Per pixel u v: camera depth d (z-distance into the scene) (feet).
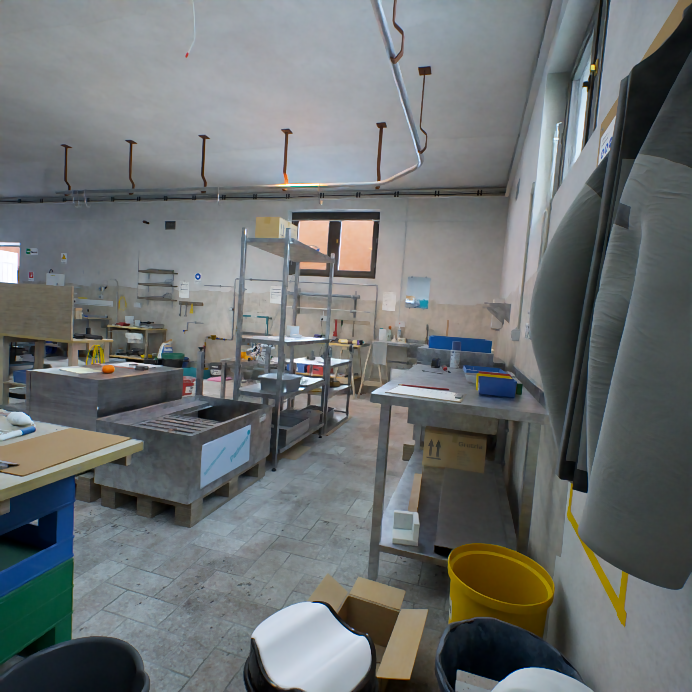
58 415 7.907
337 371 20.085
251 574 5.867
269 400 14.709
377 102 12.752
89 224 26.704
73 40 10.788
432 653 4.682
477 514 6.646
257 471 9.175
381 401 5.490
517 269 11.916
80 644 3.536
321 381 12.332
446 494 7.353
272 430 10.155
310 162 18.051
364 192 21.373
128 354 25.577
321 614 3.283
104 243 26.422
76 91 13.412
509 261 15.245
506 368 12.423
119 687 3.471
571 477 2.283
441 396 5.574
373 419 15.846
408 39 9.845
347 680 2.721
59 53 11.401
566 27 7.843
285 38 10.125
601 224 2.140
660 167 1.731
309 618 3.214
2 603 3.482
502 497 7.628
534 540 5.778
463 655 3.366
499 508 6.935
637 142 1.992
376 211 21.708
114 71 12.101
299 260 12.392
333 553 6.545
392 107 12.981
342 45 10.230
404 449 11.264
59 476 3.177
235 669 4.283
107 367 8.330
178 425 7.877
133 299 25.952
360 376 21.215
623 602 2.693
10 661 4.185
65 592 4.047
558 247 2.399
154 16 9.679
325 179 20.100
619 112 2.081
